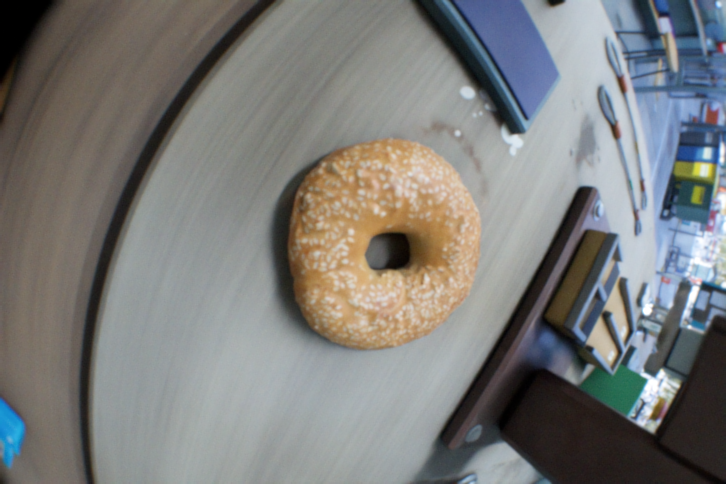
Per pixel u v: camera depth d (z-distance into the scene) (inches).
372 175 3.05
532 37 4.24
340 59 3.14
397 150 3.20
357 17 2.98
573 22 5.39
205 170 2.73
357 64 3.29
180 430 3.35
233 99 2.61
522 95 4.60
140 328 2.71
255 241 3.39
